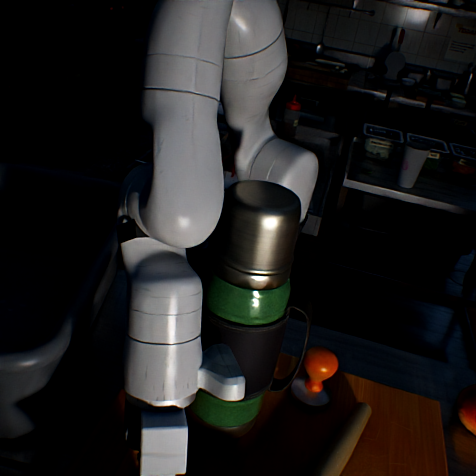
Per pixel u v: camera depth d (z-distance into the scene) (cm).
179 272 46.2
